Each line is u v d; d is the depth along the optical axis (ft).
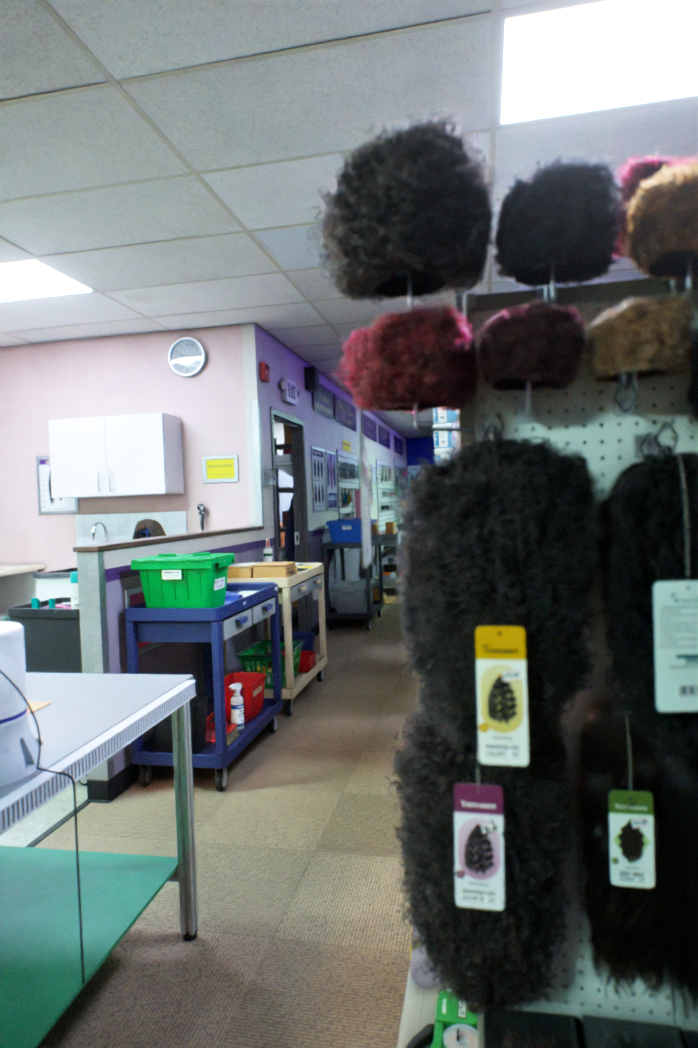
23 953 5.235
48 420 17.715
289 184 9.443
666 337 2.828
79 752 4.565
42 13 6.059
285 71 6.982
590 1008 3.418
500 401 3.409
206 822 8.908
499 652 2.790
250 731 10.742
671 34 6.629
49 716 5.369
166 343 16.950
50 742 4.757
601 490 3.367
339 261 3.027
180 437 16.874
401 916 6.741
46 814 9.314
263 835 8.501
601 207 2.761
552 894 3.116
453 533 2.818
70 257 11.858
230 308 15.230
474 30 6.470
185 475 16.963
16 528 18.023
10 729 4.126
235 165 8.865
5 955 5.219
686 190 2.731
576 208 2.777
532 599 2.826
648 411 3.267
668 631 2.727
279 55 6.719
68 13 6.064
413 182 2.642
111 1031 5.383
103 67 6.804
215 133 8.091
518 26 6.440
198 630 9.864
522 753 2.781
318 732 12.267
